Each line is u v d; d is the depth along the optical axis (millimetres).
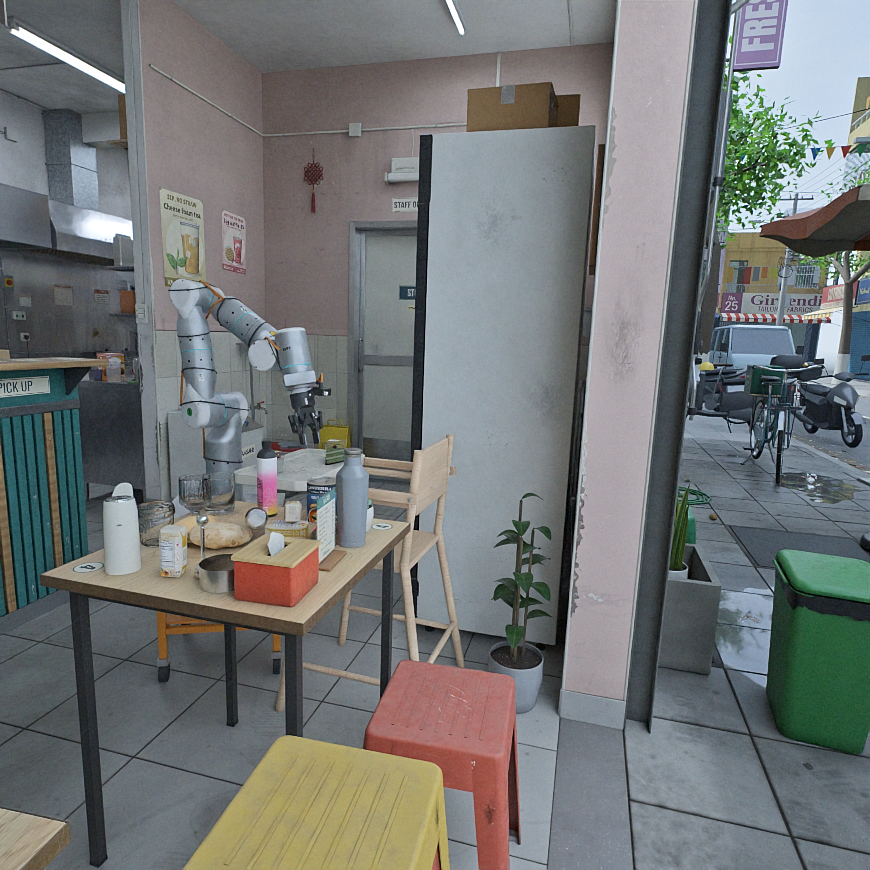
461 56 4108
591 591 1824
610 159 1614
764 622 2627
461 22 3620
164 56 3523
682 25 1521
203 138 3920
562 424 2131
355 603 2666
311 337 4749
